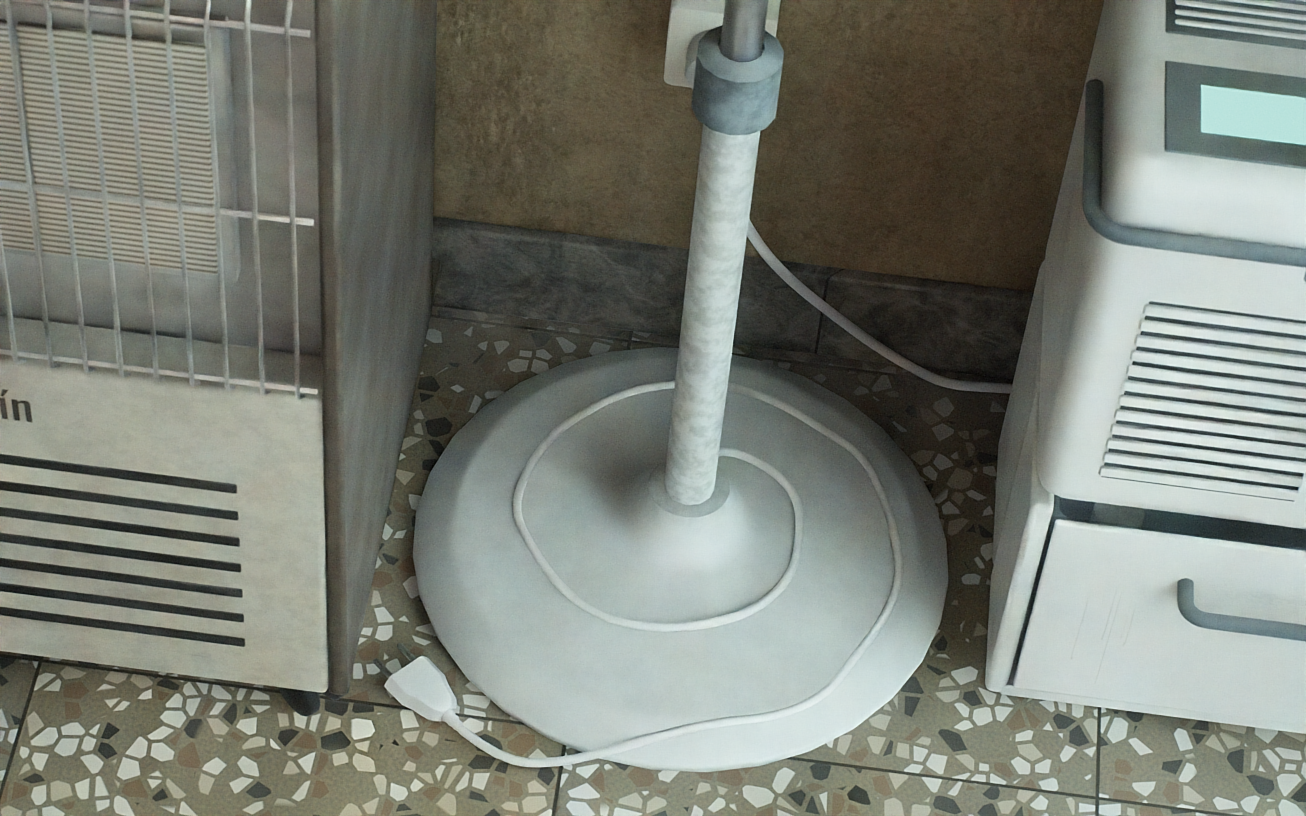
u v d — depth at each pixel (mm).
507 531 2005
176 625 1838
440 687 1939
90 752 1908
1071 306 1744
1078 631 1905
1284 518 1809
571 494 2022
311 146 1577
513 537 2002
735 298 1842
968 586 2039
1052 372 1801
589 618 1962
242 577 1795
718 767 1924
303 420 1683
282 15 1511
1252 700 1938
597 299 2143
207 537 1769
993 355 2142
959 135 2007
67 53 1523
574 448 2051
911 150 2021
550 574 1976
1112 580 1864
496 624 1962
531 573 1983
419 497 2056
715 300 1833
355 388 1715
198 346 1692
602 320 2159
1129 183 1627
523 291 2145
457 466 2049
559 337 2157
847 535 2021
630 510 1999
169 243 1617
